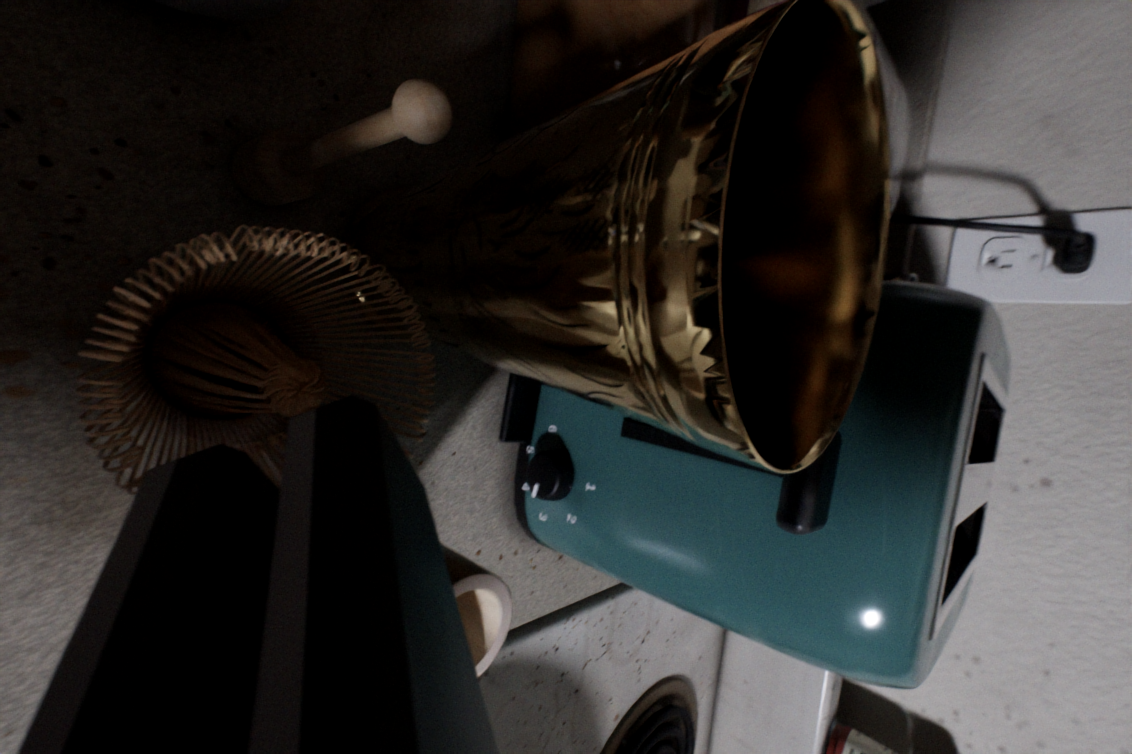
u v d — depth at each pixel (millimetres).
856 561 169
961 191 453
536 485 244
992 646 433
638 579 229
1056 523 408
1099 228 393
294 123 183
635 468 224
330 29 187
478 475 265
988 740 434
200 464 54
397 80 207
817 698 462
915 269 475
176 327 125
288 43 178
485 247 126
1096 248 392
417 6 209
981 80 447
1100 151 398
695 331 84
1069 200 408
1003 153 435
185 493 50
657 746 431
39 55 138
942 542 172
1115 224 388
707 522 201
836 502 174
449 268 142
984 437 312
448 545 257
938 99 466
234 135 170
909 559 164
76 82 144
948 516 174
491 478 272
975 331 168
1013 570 425
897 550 165
